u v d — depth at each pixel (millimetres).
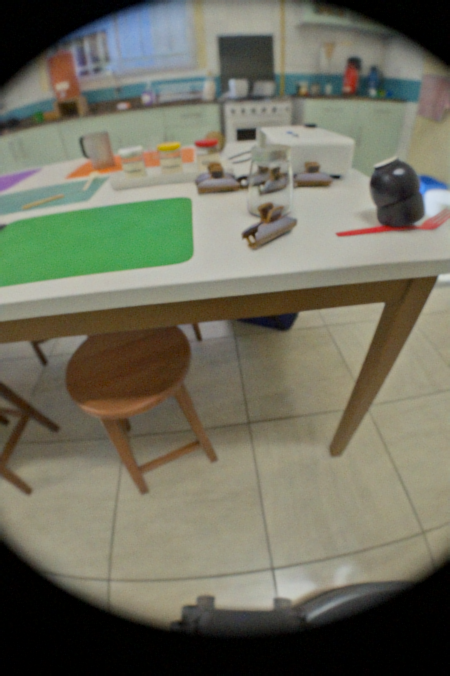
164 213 515
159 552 719
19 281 364
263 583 655
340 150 584
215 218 489
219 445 960
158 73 2301
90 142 786
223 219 484
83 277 363
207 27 2095
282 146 427
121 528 766
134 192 631
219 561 701
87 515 791
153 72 2278
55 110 2153
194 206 538
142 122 2135
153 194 610
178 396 674
